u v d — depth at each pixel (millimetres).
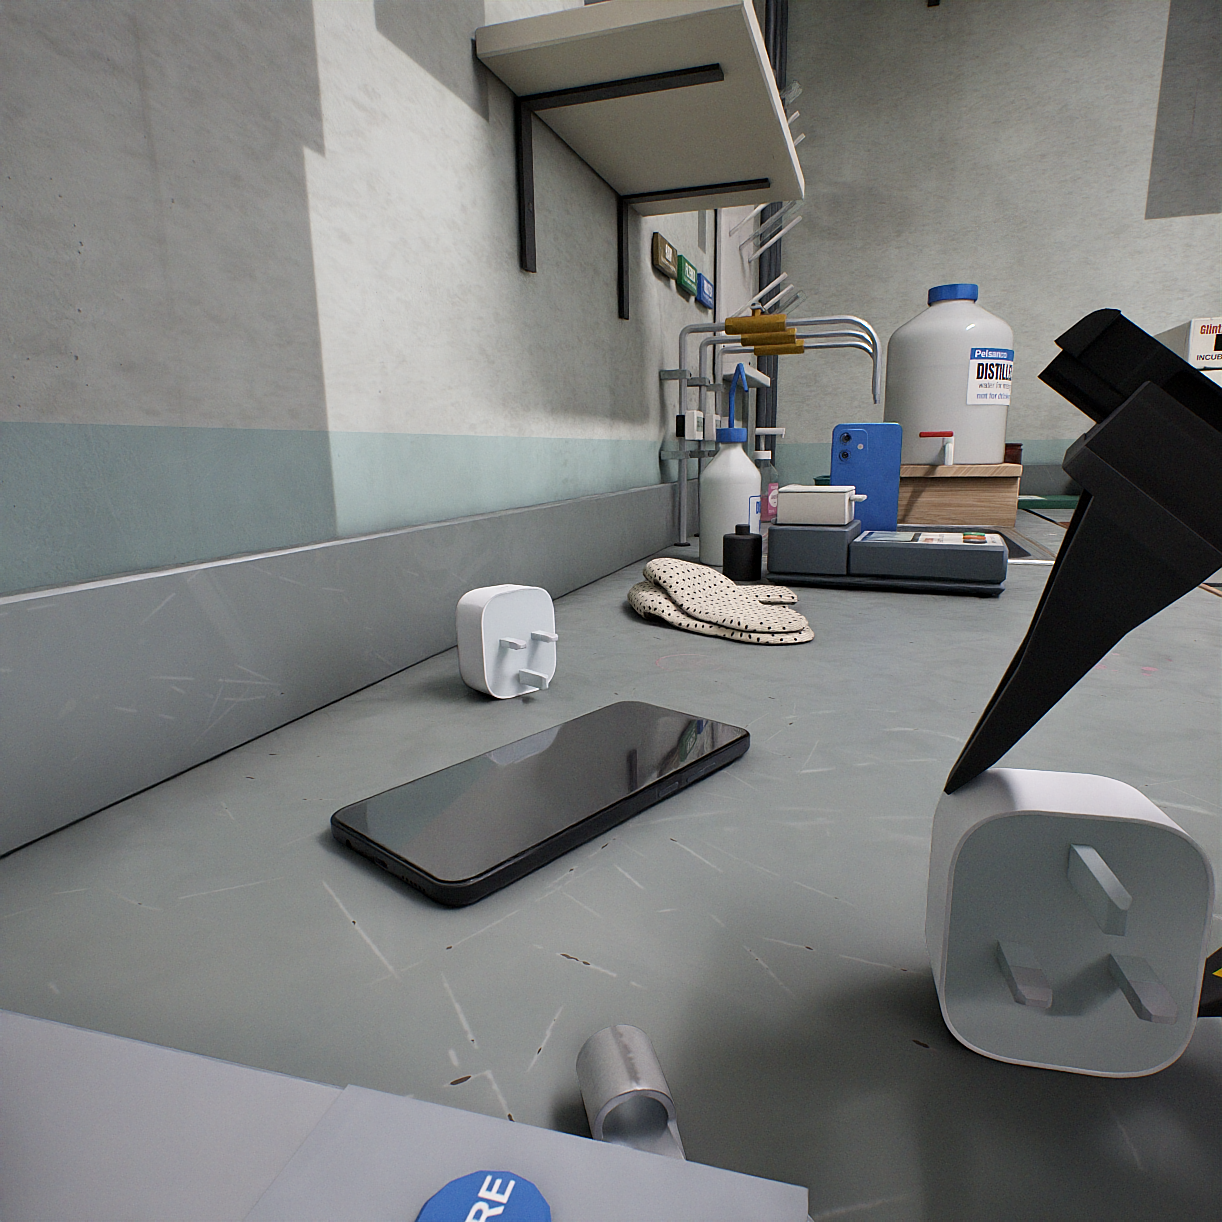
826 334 1140
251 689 379
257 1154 111
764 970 209
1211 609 655
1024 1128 160
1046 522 1412
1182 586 133
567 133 712
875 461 873
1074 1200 144
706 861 265
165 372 345
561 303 756
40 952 221
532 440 710
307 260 424
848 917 232
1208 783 321
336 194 444
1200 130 1707
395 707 431
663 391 1121
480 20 583
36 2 285
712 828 288
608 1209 101
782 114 707
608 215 867
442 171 546
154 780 330
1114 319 147
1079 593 153
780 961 213
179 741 341
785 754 357
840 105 1912
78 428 309
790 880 253
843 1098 168
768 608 607
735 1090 170
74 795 296
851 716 406
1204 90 1691
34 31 285
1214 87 1685
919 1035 185
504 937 225
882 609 674
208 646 353
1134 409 134
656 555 1041
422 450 541
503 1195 101
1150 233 1772
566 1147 111
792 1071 175
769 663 509
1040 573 851
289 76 405
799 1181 149
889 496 879
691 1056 180
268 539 408
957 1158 153
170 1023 193
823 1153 155
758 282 1871
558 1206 102
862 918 232
